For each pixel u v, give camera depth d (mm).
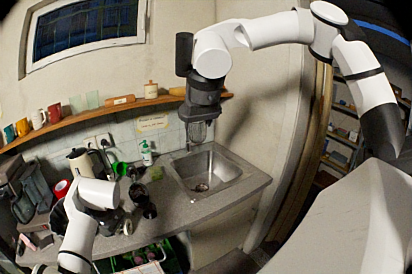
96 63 600
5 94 263
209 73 249
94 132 745
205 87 300
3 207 216
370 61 87
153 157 1013
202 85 296
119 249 430
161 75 833
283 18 170
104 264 716
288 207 993
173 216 588
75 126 664
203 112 397
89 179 295
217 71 245
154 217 571
